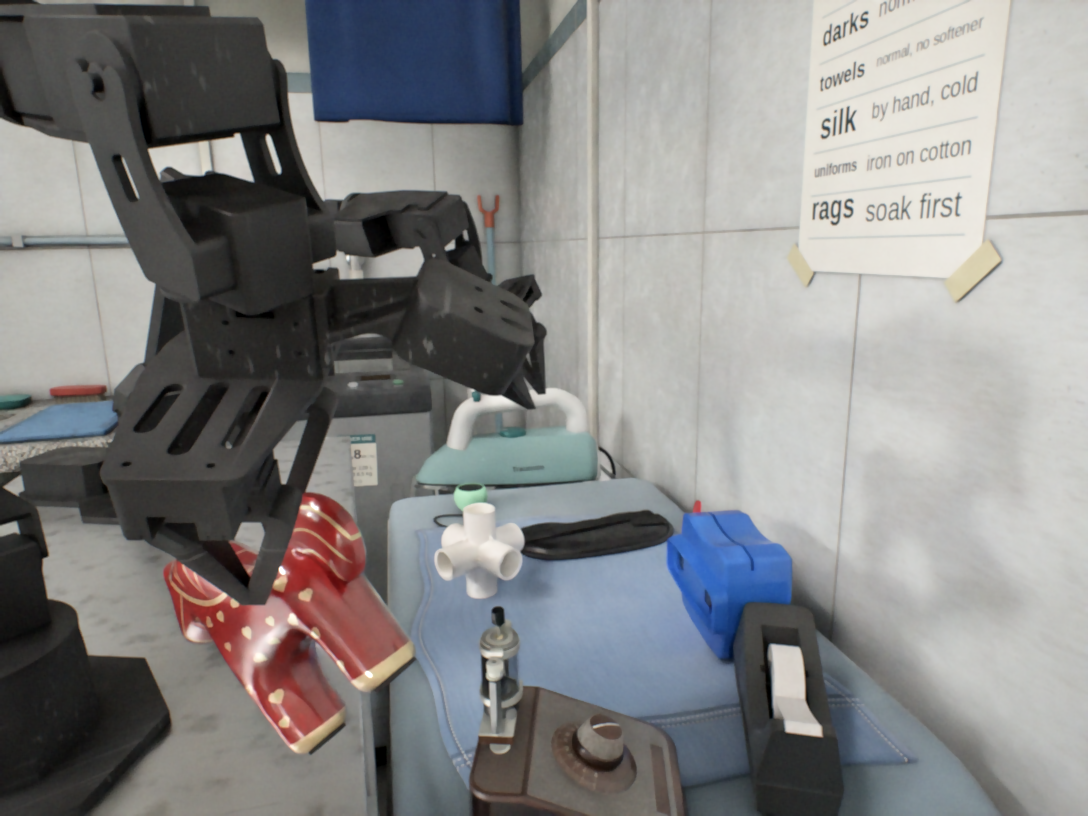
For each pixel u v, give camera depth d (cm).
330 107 141.1
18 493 95.7
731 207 77.6
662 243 97.8
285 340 25.0
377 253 64.7
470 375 25.3
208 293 21.4
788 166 66.2
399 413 141.1
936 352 49.5
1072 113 38.7
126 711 48.4
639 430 112.0
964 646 48.6
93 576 70.7
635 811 37.3
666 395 99.8
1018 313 42.8
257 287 22.3
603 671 56.4
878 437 56.1
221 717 49.0
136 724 47.1
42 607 46.0
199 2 174.8
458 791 44.4
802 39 62.8
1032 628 43.2
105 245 180.7
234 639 33.1
